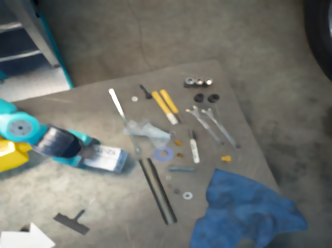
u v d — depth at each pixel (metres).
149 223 0.962
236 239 0.959
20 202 0.942
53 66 1.697
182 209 0.978
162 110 1.034
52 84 1.707
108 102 1.024
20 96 1.680
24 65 1.715
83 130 0.999
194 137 1.025
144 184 0.983
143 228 0.957
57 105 1.008
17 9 1.117
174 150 1.012
